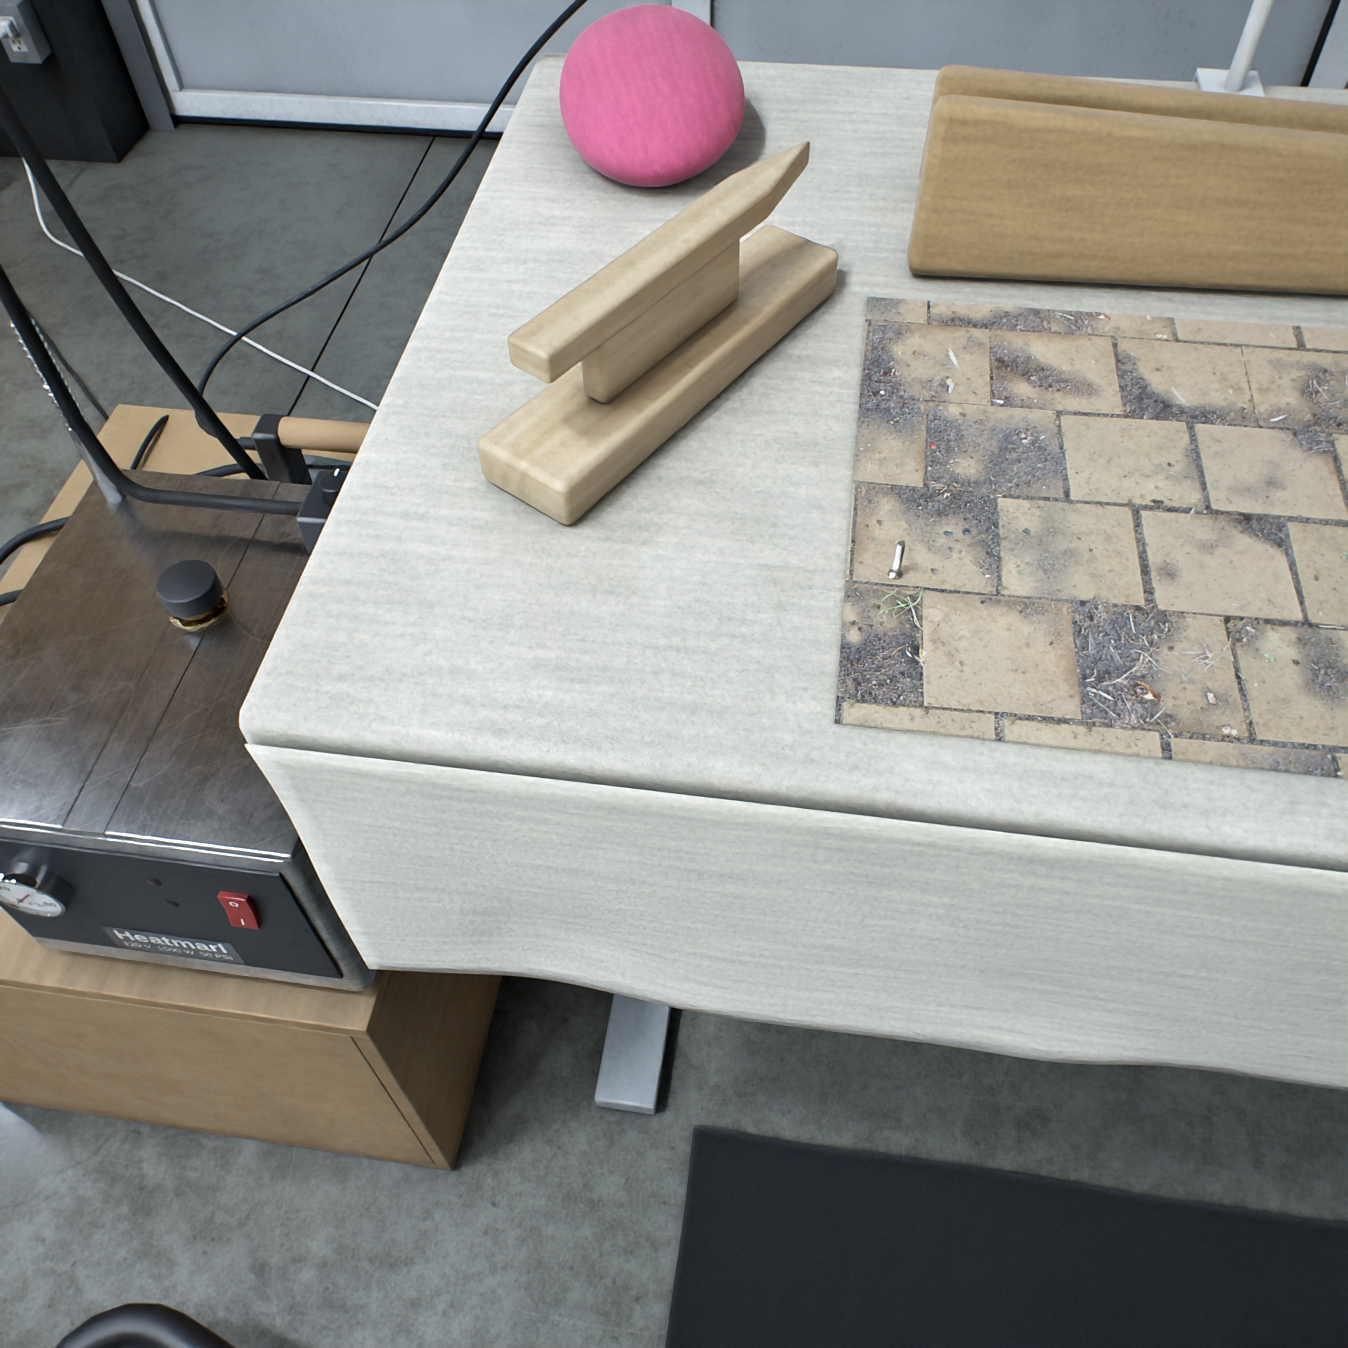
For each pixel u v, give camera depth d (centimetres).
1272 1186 126.9
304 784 64.5
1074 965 67.7
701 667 63.0
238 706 84.9
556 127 98.5
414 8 247.9
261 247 243.0
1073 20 229.9
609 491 71.1
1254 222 77.4
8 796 80.8
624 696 61.9
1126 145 75.0
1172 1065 77.4
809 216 89.3
